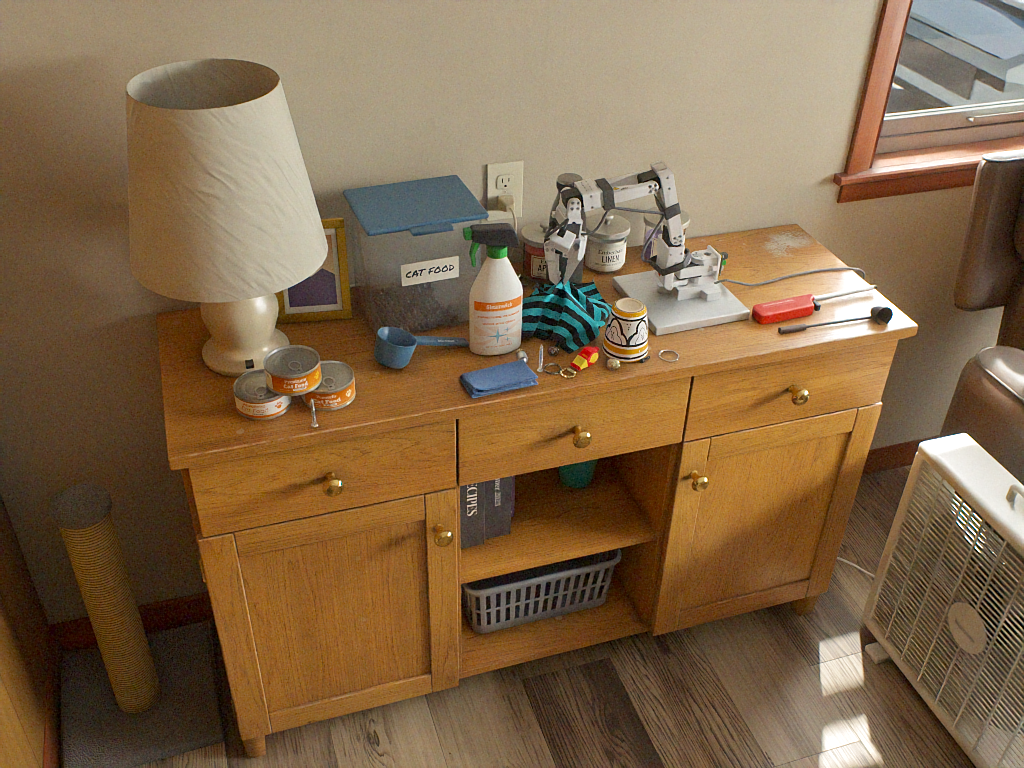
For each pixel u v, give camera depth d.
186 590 2.200
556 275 1.765
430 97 1.740
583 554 1.961
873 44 1.964
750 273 1.964
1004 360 2.055
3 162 1.579
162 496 2.038
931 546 2.003
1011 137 2.298
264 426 1.542
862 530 2.547
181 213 1.409
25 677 1.856
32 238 1.661
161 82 1.497
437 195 1.722
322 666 1.870
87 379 1.837
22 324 1.739
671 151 1.957
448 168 1.827
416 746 2.014
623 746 2.026
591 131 1.877
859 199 2.166
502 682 2.144
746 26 1.855
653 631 2.128
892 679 2.176
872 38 1.956
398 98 1.723
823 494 2.055
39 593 2.078
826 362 1.825
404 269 1.677
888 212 2.224
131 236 1.495
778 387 1.823
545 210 1.942
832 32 1.920
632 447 1.791
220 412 1.567
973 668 1.948
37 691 1.929
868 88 2.006
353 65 1.667
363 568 1.759
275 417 1.559
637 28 1.789
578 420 1.712
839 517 2.105
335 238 1.733
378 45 1.661
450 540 1.727
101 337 1.799
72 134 1.588
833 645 2.247
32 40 1.495
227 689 2.112
